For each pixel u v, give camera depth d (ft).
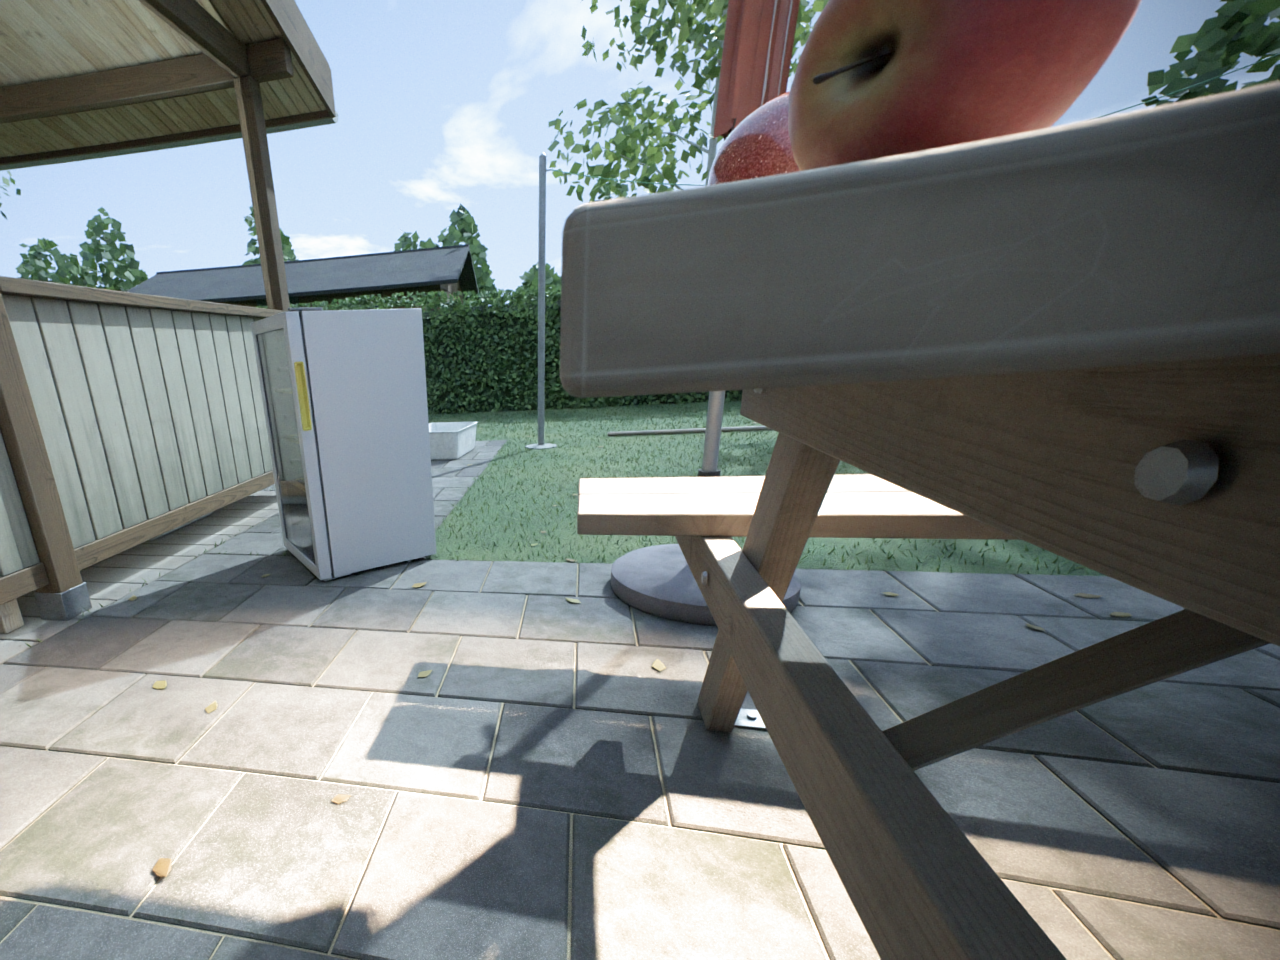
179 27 7.943
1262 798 3.153
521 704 4.198
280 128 10.964
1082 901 2.636
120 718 4.329
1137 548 0.754
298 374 5.967
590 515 3.316
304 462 6.213
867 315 0.386
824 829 1.614
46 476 5.843
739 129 0.858
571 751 3.660
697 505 3.320
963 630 4.826
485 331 23.024
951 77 0.466
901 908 1.253
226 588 6.714
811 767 1.699
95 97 9.976
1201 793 3.182
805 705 1.748
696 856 2.885
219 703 4.424
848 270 0.381
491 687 4.397
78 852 3.171
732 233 0.388
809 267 0.385
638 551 6.313
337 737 3.938
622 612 5.478
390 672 4.693
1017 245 0.360
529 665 4.667
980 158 0.353
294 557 7.608
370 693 4.450
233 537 8.716
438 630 5.347
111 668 5.065
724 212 0.386
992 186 0.355
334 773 3.604
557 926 2.583
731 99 4.552
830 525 3.042
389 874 2.885
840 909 2.607
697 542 3.350
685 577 5.490
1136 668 1.445
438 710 4.161
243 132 9.505
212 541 8.540
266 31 9.000
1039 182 0.350
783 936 2.503
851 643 4.722
